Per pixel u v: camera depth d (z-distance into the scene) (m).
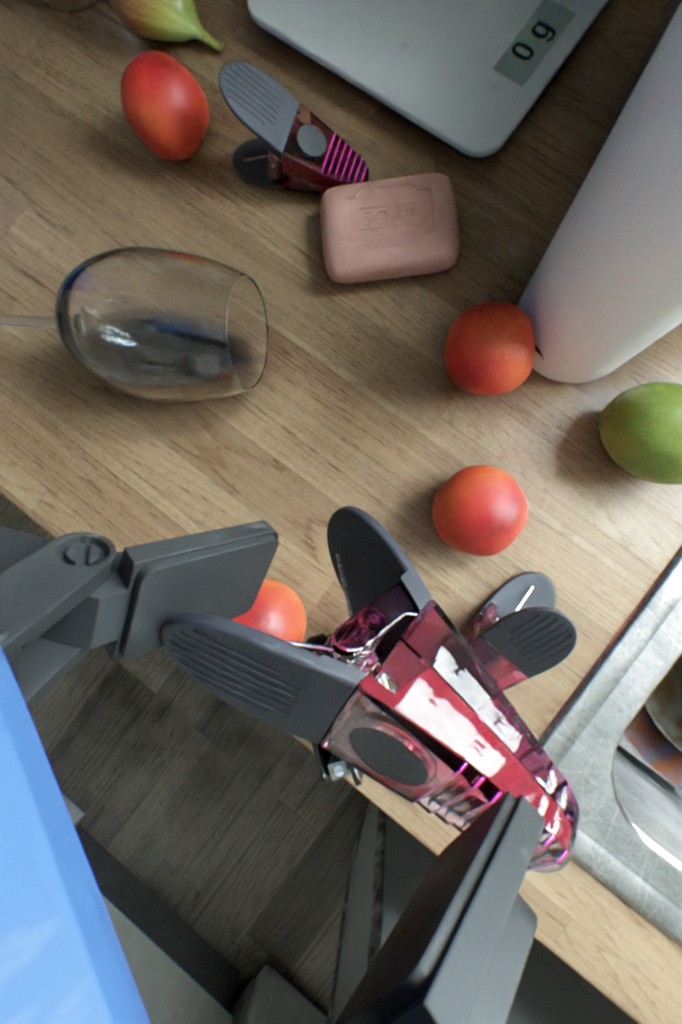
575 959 0.268
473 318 0.246
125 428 0.313
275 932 1.161
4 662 0.063
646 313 0.189
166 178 0.322
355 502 0.296
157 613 0.099
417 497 0.292
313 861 1.164
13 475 0.318
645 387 0.244
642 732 0.413
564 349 0.244
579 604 0.280
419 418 0.295
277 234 0.312
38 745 0.056
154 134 0.289
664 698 0.410
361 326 0.303
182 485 0.307
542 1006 0.513
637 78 0.222
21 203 0.331
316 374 0.303
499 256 0.297
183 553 0.096
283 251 0.311
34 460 0.318
